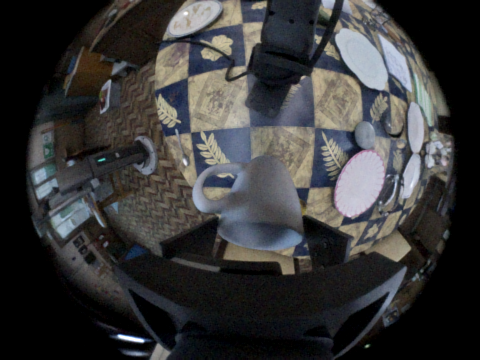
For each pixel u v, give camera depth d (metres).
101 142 1.364
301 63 0.102
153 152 1.155
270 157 0.153
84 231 1.376
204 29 0.192
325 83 0.209
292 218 0.087
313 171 0.286
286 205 0.093
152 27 0.343
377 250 0.305
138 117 1.096
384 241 0.311
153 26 0.337
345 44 0.137
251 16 0.163
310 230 0.089
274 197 0.096
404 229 0.973
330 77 0.200
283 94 0.231
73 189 0.332
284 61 0.102
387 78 0.126
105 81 0.749
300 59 0.097
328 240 0.058
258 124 0.272
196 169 0.334
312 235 0.083
